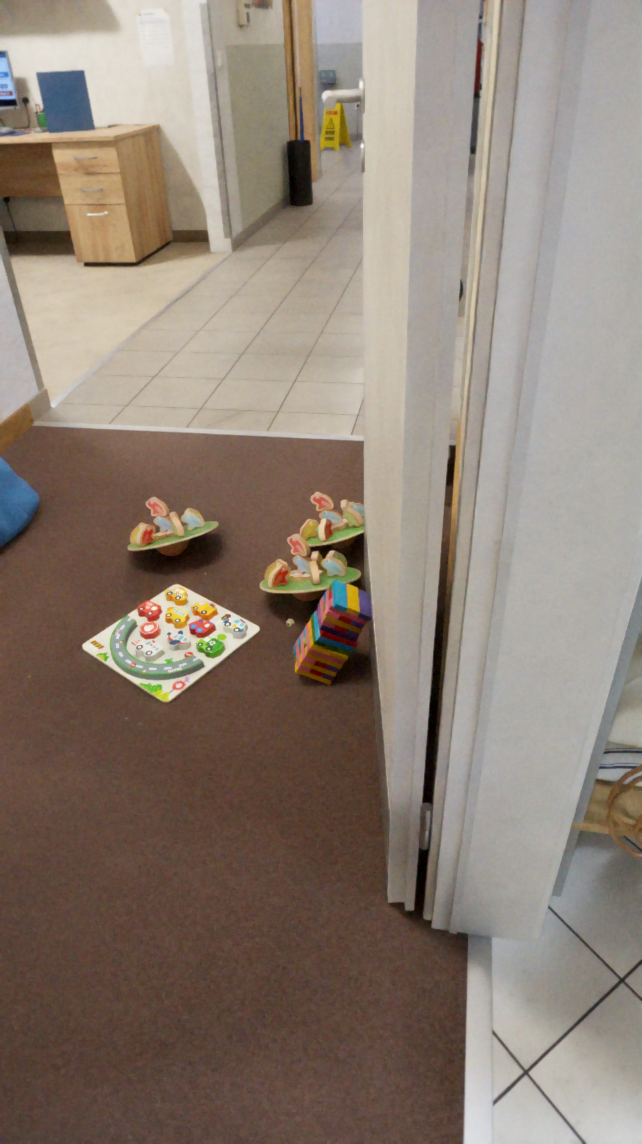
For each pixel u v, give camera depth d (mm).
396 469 766
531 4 453
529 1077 959
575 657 757
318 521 2097
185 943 1120
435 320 610
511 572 709
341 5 9482
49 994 1065
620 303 547
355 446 2477
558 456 629
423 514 724
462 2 473
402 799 997
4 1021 1036
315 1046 998
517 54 479
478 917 1084
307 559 1774
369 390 1318
